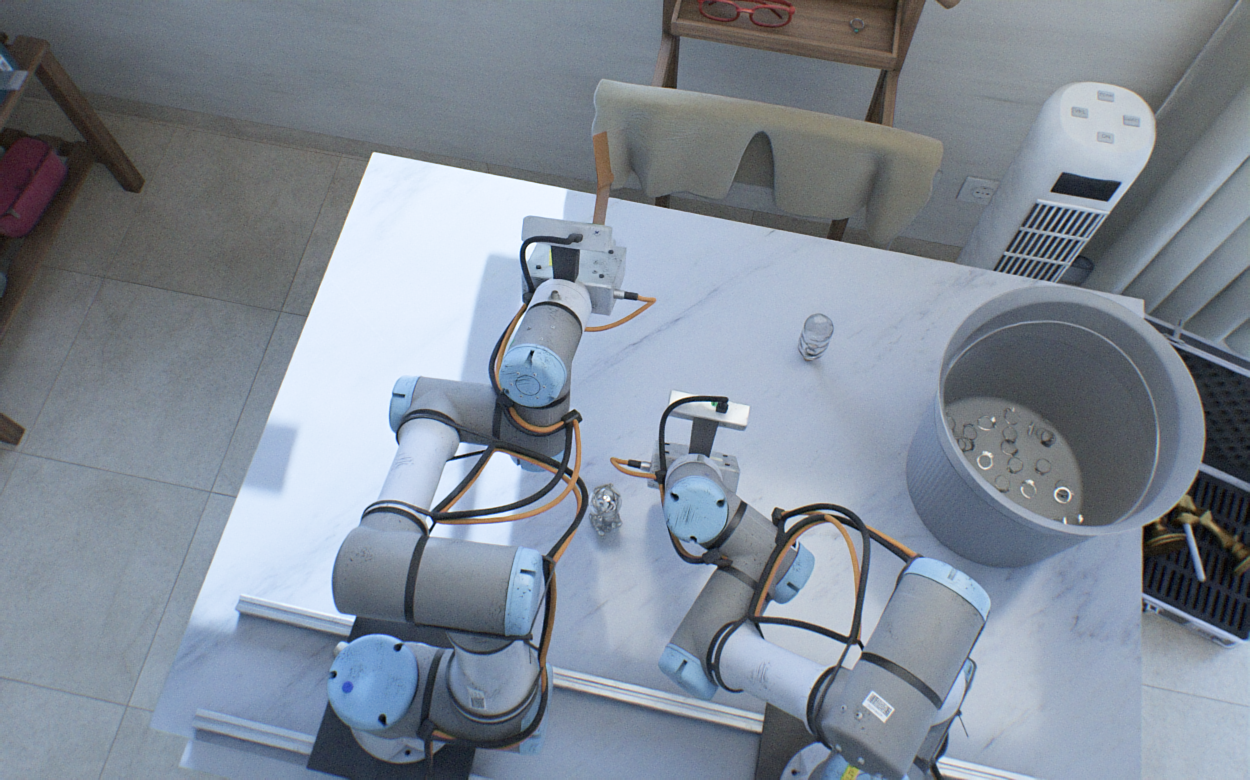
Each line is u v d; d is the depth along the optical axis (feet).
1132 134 4.845
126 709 6.581
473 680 3.422
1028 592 4.531
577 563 4.566
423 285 5.150
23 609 6.837
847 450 4.802
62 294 7.835
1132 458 4.303
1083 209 5.115
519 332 3.598
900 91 6.465
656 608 4.486
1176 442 3.981
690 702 4.260
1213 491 7.114
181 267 7.943
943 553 4.601
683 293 5.145
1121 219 7.177
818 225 7.948
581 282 3.876
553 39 6.684
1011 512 3.855
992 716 4.310
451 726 3.634
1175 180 6.009
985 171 6.987
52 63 6.954
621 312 5.096
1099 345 4.271
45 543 7.025
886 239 5.802
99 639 6.759
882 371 4.975
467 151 8.026
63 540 7.035
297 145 8.436
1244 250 6.283
